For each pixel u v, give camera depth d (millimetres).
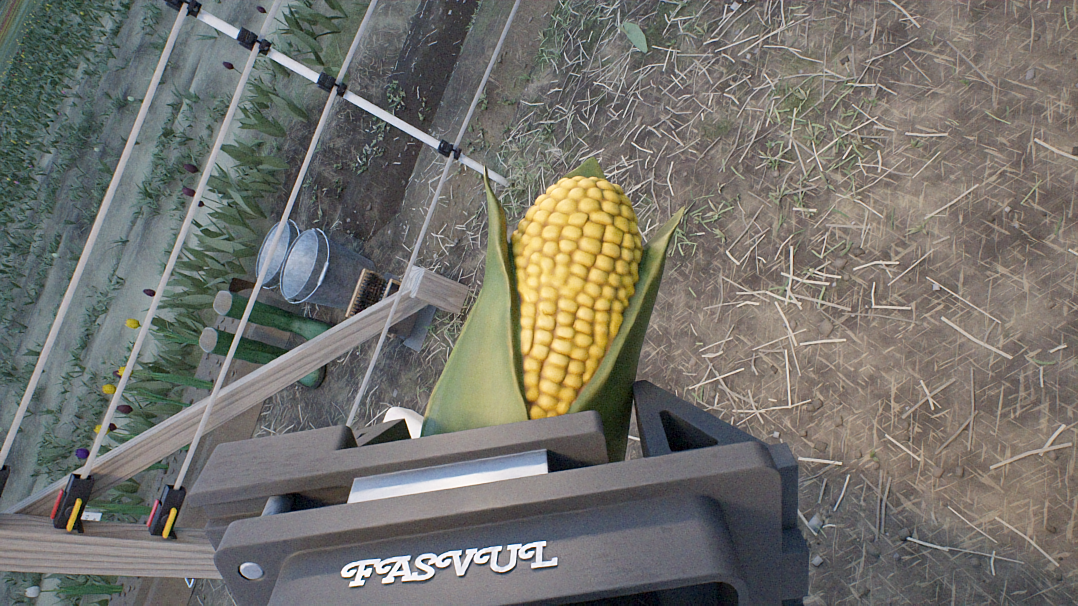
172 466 2922
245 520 132
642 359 1574
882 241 1271
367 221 2599
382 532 127
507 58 2238
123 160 1435
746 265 1457
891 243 1258
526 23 2240
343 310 2608
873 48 1397
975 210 1173
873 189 1312
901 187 1275
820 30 1498
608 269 186
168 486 1641
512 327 182
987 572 1014
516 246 191
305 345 1847
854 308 1271
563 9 2190
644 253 200
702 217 1573
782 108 1508
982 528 1035
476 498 128
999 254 1128
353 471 141
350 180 2705
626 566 114
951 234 1190
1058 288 1056
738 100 1599
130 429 3379
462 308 2097
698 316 1503
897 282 1230
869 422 1194
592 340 184
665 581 110
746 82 1598
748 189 1509
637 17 1931
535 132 2102
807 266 1360
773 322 1376
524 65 2220
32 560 1434
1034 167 1128
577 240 187
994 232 1143
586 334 183
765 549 133
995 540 1019
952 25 1294
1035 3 1199
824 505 1206
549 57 2161
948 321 1150
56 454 4508
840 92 1420
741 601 113
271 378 1786
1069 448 989
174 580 2788
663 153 1713
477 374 186
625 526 121
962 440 1088
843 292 1294
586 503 126
